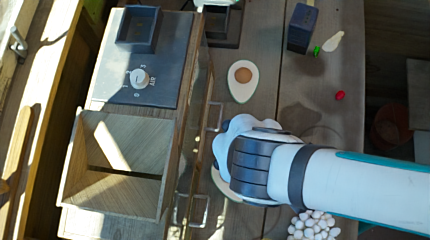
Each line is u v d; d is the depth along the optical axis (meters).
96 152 0.693
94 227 0.639
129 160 0.690
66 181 0.627
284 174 0.392
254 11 1.059
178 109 0.694
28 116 0.655
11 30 0.611
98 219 0.643
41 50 0.716
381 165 0.343
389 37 1.348
